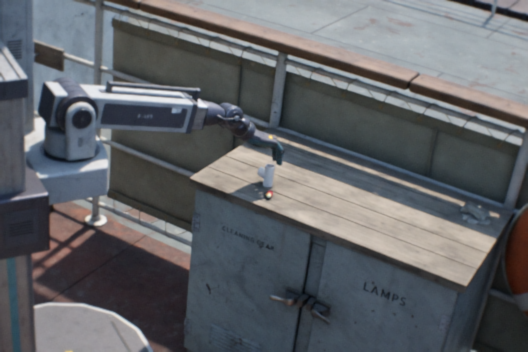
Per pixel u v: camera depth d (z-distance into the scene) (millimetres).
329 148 2911
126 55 3328
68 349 2607
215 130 3236
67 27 4558
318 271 2526
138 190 3582
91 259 3490
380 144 2896
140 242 3647
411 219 2534
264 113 3092
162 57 3237
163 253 3593
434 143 2774
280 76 2943
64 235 3625
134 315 3194
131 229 3732
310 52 2785
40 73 4490
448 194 2707
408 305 2382
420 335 2400
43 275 3349
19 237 1993
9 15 2085
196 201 2648
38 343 2613
